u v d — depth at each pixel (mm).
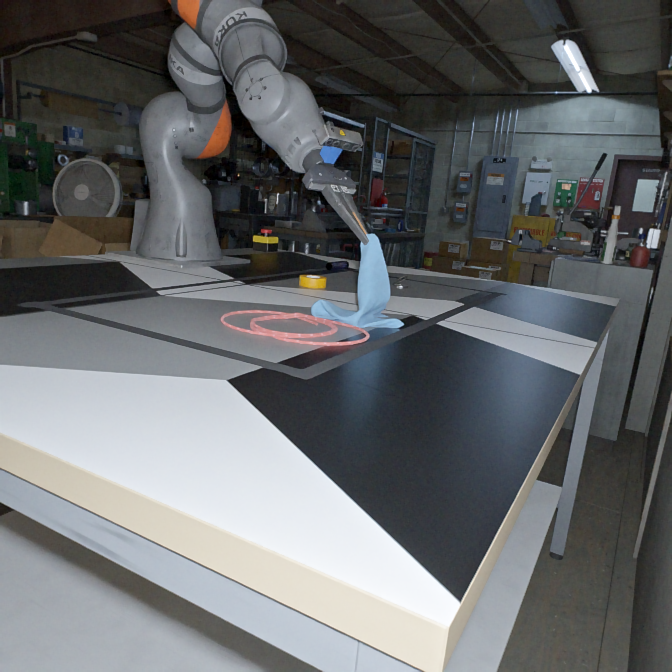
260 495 400
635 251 2699
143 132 1509
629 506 2267
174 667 1026
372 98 8440
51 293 1017
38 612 1125
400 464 468
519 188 8896
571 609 1631
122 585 1222
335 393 626
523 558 1451
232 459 450
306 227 4593
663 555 1197
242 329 862
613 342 2688
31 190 4543
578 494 2328
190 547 373
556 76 8002
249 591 368
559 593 1697
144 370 644
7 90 5088
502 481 454
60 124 6315
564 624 1568
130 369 643
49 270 1260
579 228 3735
